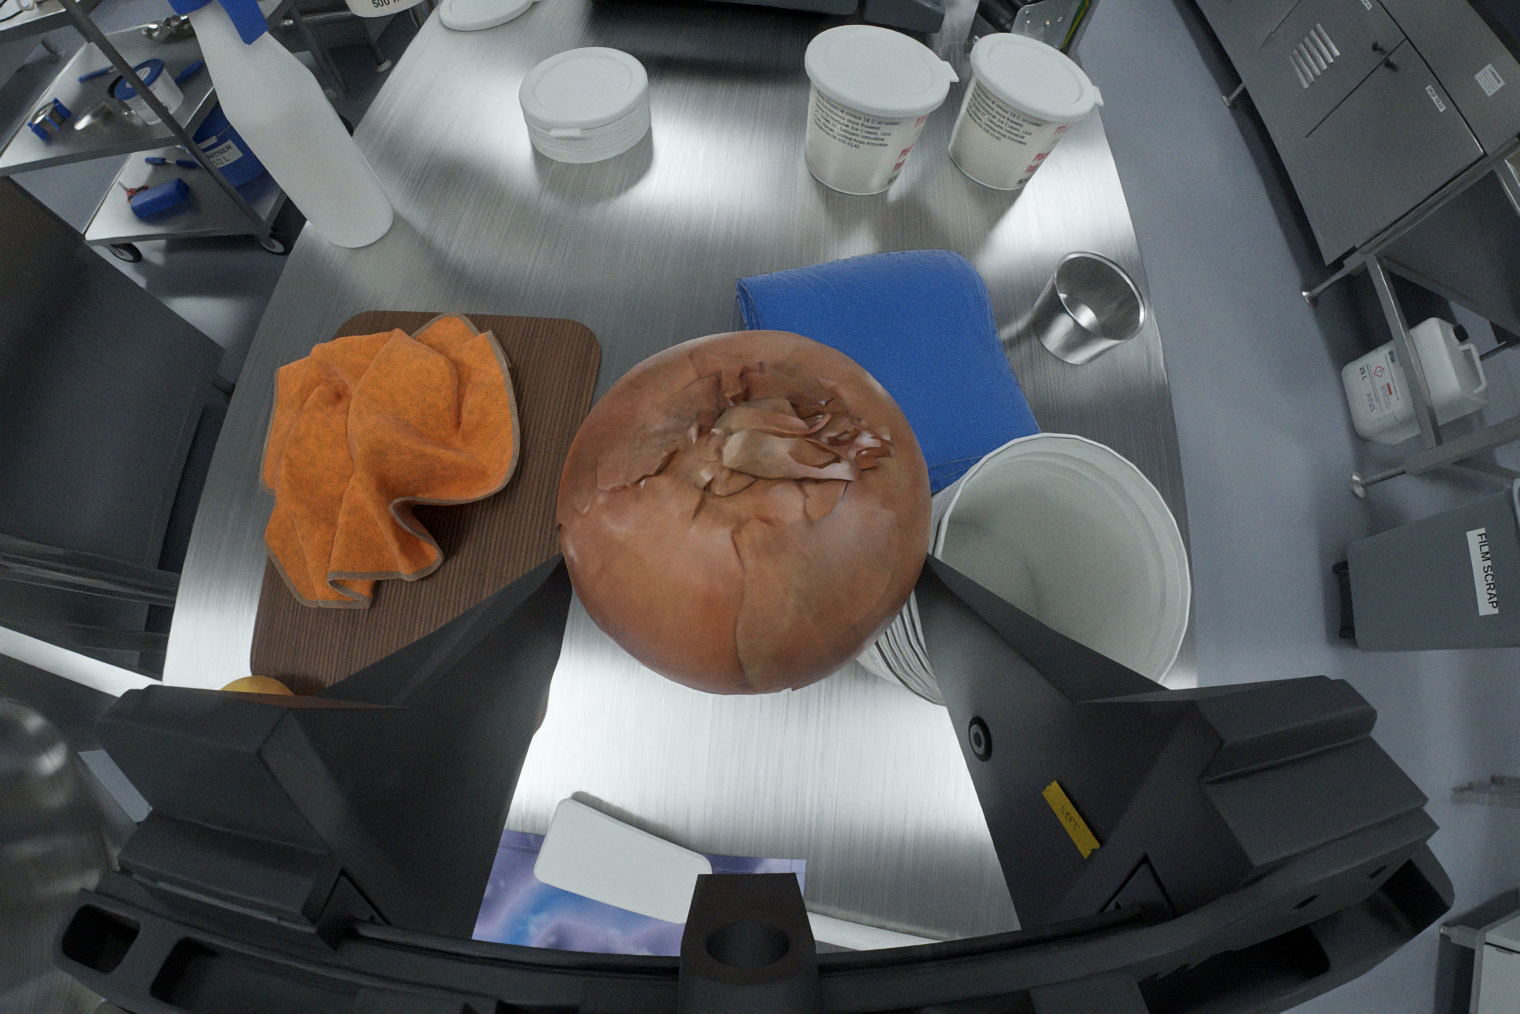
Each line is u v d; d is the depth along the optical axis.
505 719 0.092
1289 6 1.525
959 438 0.378
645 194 0.438
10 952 0.208
